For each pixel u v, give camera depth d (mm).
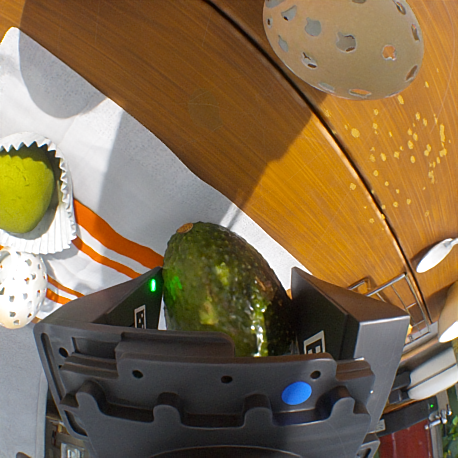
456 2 59
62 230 137
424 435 573
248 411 55
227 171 138
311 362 60
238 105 114
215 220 161
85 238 164
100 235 161
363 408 58
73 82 96
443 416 589
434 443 669
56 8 68
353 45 80
